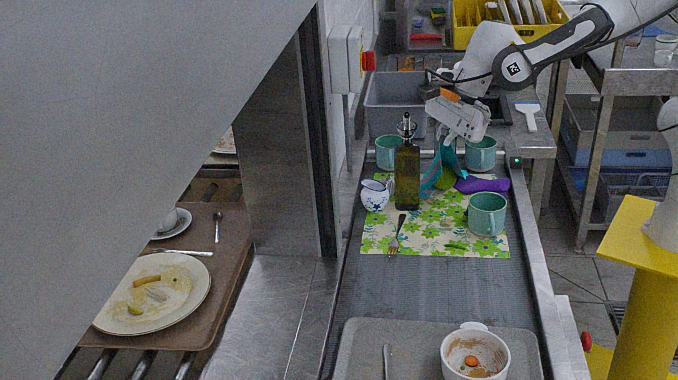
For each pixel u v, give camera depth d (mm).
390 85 2075
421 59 2484
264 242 1363
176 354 2177
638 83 2179
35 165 102
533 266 1248
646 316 1655
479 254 1332
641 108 3268
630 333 1726
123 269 132
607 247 1563
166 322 1175
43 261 105
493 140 1653
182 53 161
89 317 119
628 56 2343
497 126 1896
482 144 1686
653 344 1685
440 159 1451
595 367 2083
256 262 1362
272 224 1331
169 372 2215
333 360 1093
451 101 1422
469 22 2615
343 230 1414
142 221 141
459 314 1174
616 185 2576
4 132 94
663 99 3207
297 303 1231
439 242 1381
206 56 178
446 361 1041
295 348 1123
